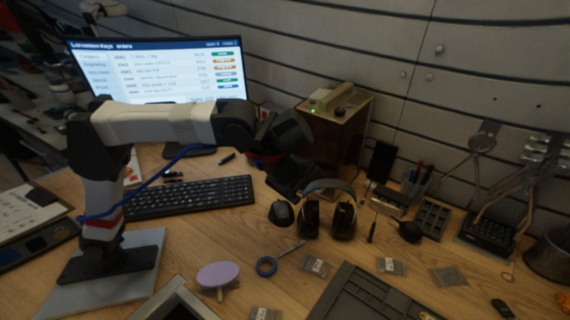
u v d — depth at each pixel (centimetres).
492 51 69.0
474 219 80.6
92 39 92.9
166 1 124.7
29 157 245.1
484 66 71.0
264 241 84.9
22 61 155.6
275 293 73.5
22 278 78.9
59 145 113.3
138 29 147.6
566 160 65.4
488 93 73.3
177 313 152.0
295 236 86.2
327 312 69.2
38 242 85.6
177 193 96.6
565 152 65.7
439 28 72.1
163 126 48.7
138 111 48.4
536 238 86.8
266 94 118.3
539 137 70.2
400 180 101.8
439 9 70.4
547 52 65.1
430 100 81.7
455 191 92.0
